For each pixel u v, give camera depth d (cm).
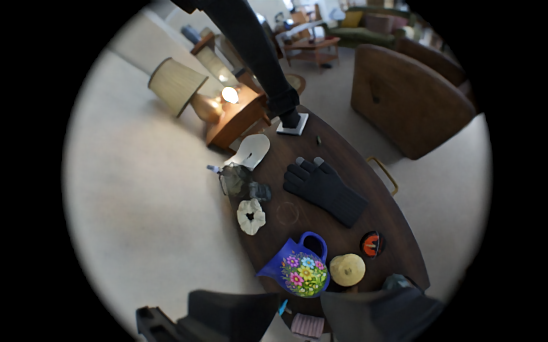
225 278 22.4
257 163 32.9
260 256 25.8
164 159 26.5
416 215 36.2
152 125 24.6
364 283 12.9
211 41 33.9
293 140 31.0
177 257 16.0
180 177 30.3
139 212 13.2
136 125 17.6
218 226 34.0
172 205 22.9
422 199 35.8
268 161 33.1
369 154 63.5
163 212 19.3
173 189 25.6
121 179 10.9
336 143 24.9
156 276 9.0
